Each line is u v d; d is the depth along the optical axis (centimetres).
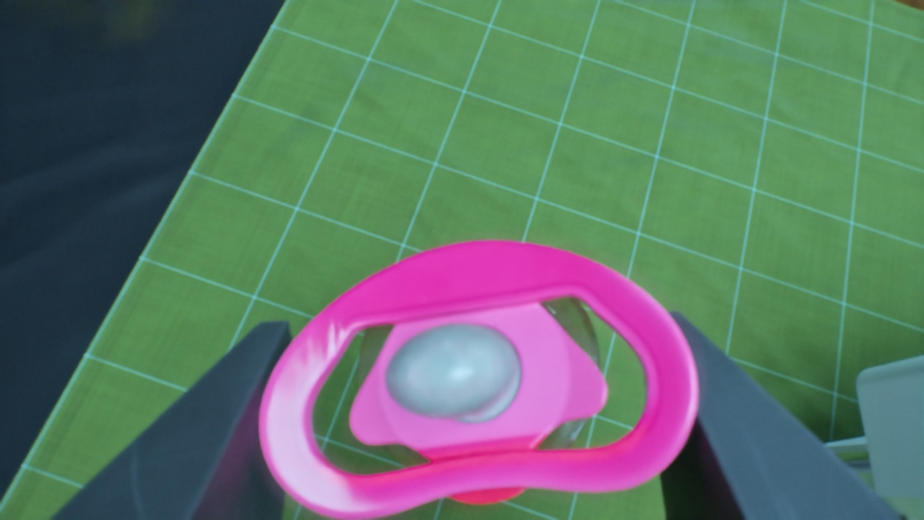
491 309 9.9
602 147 29.9
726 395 8.5
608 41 32.2
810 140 31.3
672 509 9.5
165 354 24.4
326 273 26.3
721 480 7.4
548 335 9.7
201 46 29.6
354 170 28.1
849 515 6.7
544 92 30.7
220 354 24.6
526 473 8.9
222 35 30.0
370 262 26.6
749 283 28.1
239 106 28.6
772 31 33.6
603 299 9.3
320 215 27.2
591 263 9.5
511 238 27.7
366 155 28.4
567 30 32.2
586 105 30.6
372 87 29.7
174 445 8.1
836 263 29.0
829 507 6.8
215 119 28.4
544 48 31.6
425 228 27.5
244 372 9.4
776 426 8.0
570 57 31.6
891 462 16.1
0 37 28.7
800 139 31.3
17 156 26.8
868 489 7.0
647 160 29.9
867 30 34.3
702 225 28.9
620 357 26.3
